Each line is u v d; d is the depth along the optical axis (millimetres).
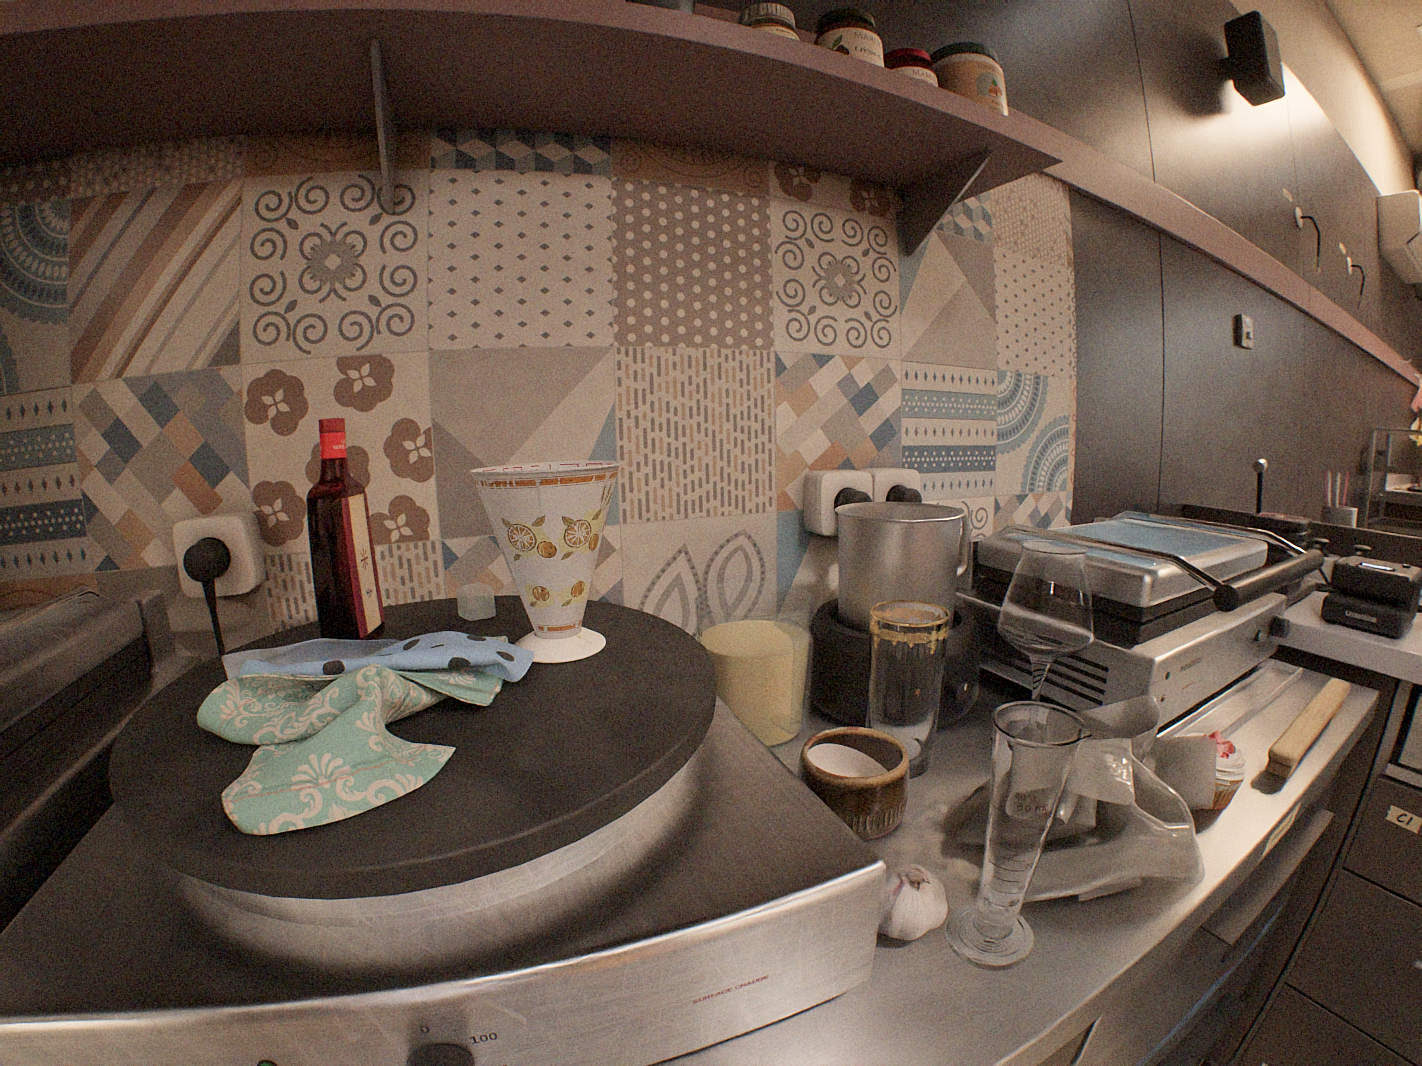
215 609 467
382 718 278
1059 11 817
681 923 219
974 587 717
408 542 585
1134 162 943
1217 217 1099
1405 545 703
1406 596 519
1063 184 854
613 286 620
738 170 647
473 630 460
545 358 607
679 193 627
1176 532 686
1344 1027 495
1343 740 420
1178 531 693
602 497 387
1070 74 845
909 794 463
